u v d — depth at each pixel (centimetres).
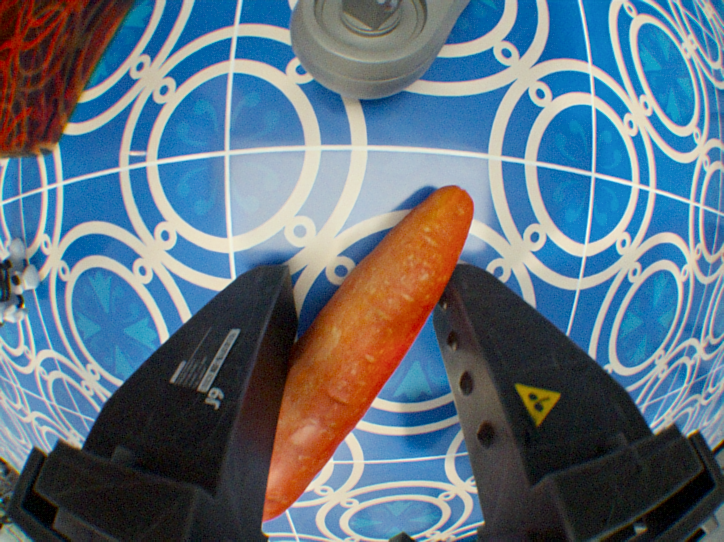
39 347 10.6
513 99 9.0
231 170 9.2
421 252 7.8
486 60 8.6
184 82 8.1
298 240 10.1
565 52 8.4
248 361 5.9
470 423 6.5
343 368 7.9
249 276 8.8
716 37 6.9
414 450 13.2
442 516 15.6
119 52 7.2
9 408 12.3
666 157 9.8
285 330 8.7
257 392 5.9
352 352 7.8
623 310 11.9
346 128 9.1
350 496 14.2
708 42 7.2
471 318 7.3
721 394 17.5
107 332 10.6
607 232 10.7
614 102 9.0
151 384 5.1
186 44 7.7
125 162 8.7
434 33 5.5
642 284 11.6
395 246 8.1
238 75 8.3
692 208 10.6
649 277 11.5
